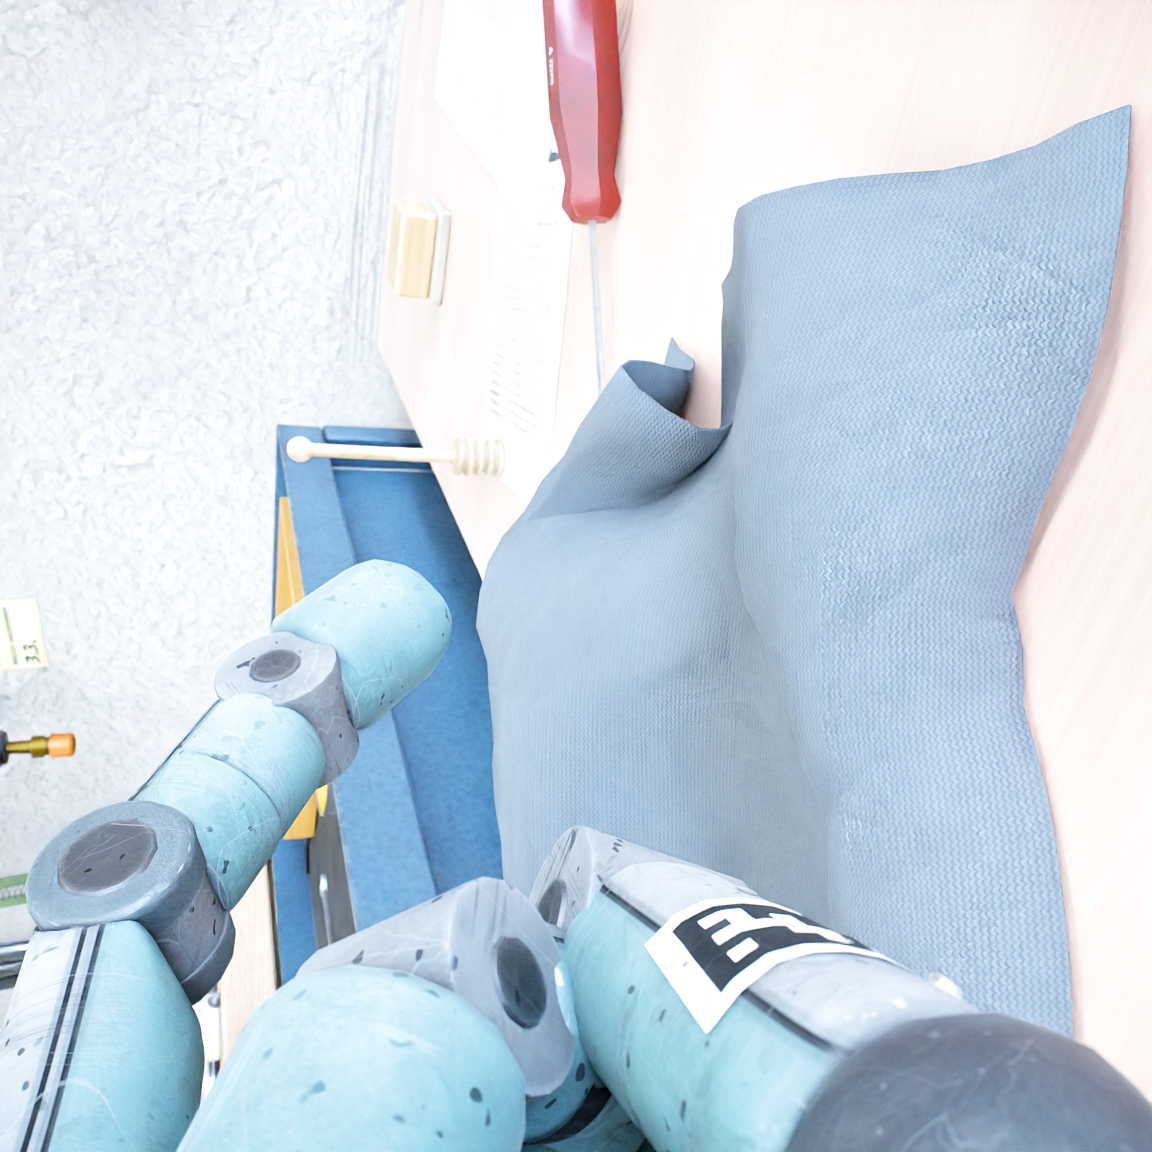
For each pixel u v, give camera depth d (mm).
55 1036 107
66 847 131
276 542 949
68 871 127
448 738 599
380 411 1018
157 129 830
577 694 277
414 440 912
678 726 277
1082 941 181
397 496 873
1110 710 175
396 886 455
